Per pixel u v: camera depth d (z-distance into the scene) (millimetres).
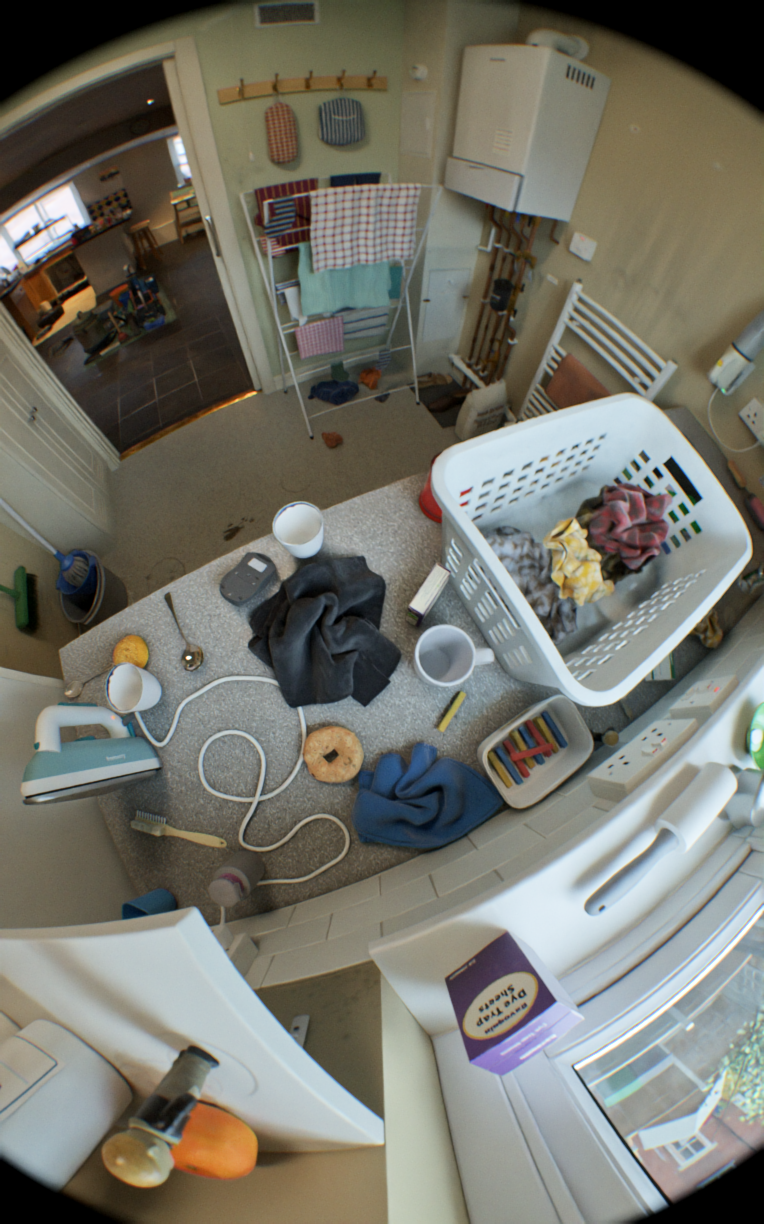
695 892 243
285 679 546
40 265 1868
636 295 675
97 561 1349
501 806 534
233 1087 74
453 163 557
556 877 285
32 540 1199
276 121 374
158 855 504
